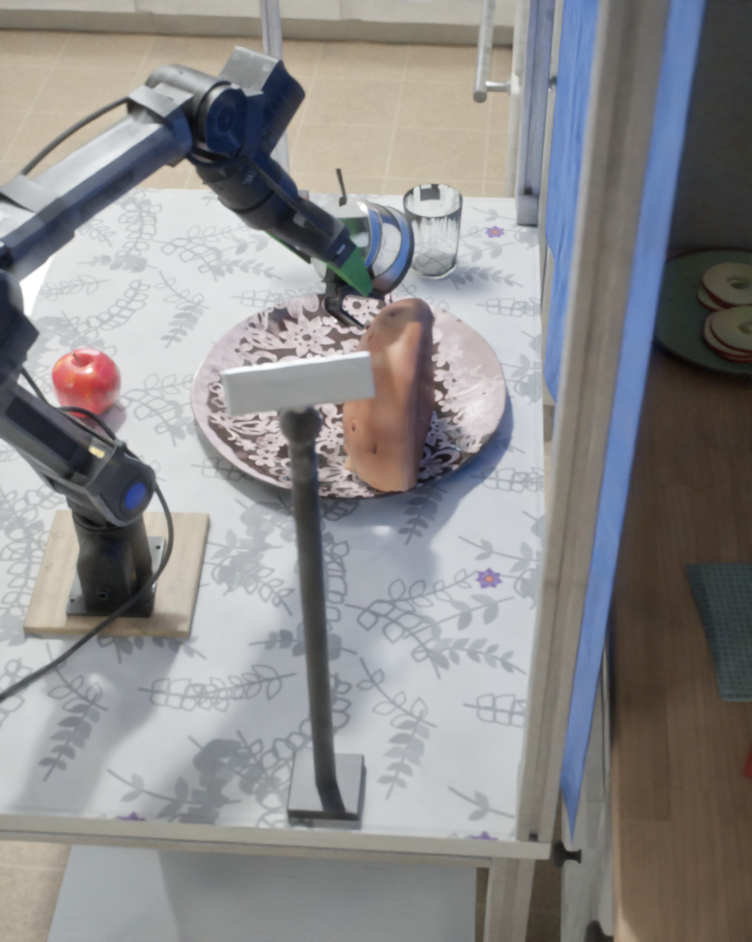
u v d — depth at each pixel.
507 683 1.257
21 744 1.217
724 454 1.273
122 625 1.298
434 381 1.544
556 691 1.004
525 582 1.342
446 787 1.180
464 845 1.152
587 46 1.244
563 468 0.841
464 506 1.416
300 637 1.298
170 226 1.778
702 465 1.263
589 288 0.746
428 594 1.333
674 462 1.266
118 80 3.609
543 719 1.033
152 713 1.238
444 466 1.428
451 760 1.199
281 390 0.848
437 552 1.371
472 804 1.168
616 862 0.990
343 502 1.422
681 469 1.260
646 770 1.033
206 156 1.186
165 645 1.293
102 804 1.173
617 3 0.633
